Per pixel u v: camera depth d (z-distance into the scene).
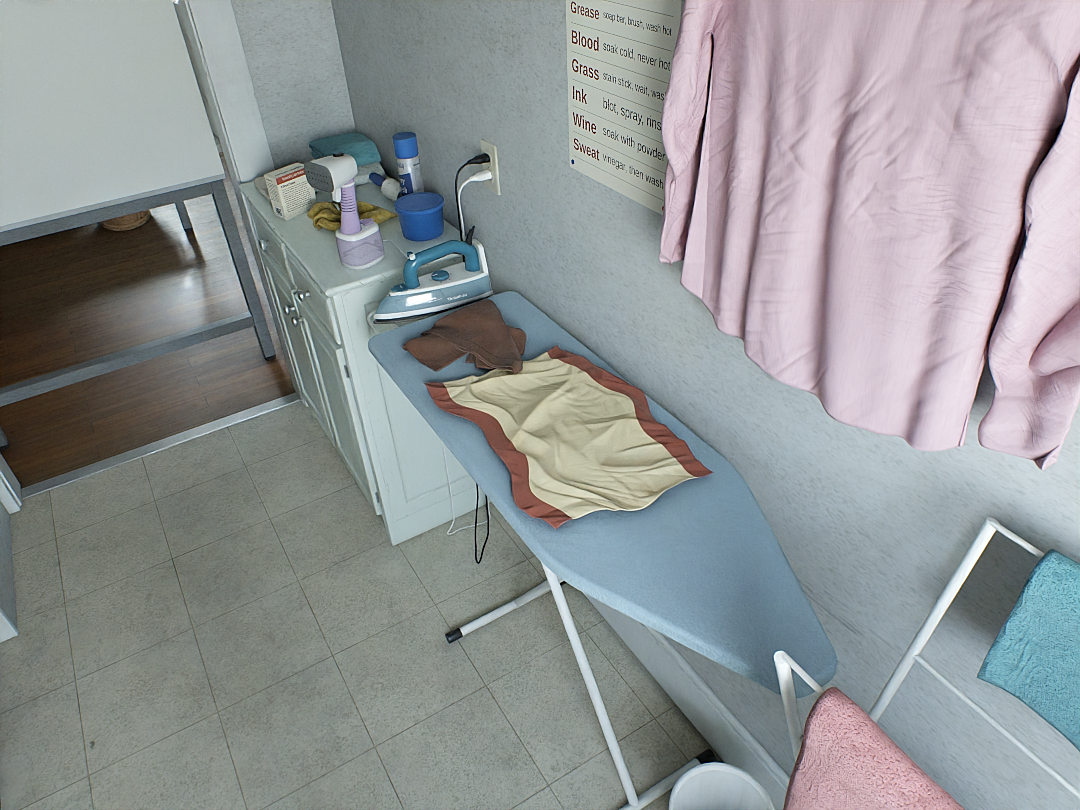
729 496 1.243
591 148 1.404
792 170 0.911
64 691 2.035
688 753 1.816
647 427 1.360
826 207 0.906
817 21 0.810
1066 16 0.613
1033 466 0.872
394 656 2.068
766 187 0.960
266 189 2.291
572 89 1.390
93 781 1.836
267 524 2.484
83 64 2.384
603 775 1.785
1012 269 0.750
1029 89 0.660
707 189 1.092
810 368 1.023
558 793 1.758
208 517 2.523
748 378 1.253
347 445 2.354
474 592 2.224
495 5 1.519
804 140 0.879
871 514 1.121
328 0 2.318
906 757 0.650
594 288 1.576
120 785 1.825
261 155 2.423
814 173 0.893
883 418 0.932
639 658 2.014
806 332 1.008
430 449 2.264
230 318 3.094
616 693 1.948
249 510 2.539
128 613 2.228
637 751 1.826
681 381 1.423
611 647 2.055
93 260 4.104
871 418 0.945
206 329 3.036
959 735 1.125
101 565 2.380
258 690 2.007
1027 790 1.050
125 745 1.905
